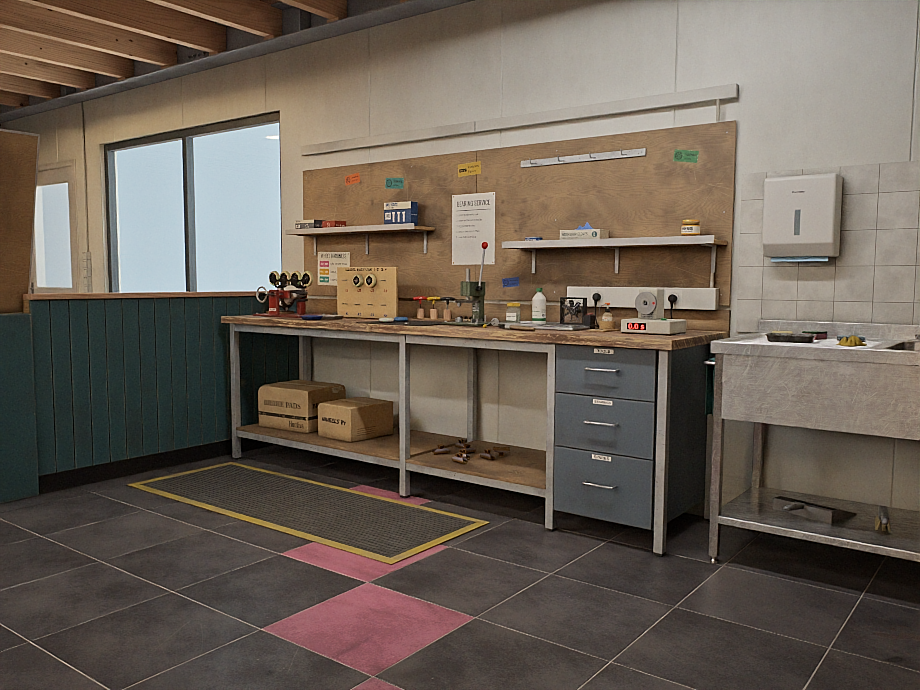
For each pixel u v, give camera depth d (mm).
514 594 2848
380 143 4838
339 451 4358
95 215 6999
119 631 2533
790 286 3475
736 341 3150
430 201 4654
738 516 3129
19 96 7309
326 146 5124
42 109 7315
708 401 3317
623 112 3877
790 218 3333
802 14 3380
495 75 4347
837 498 3427
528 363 4344
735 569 3103
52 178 7427
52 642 2454
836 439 3413
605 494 3361
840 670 2303
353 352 5161
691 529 3597
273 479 4430
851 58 3277
